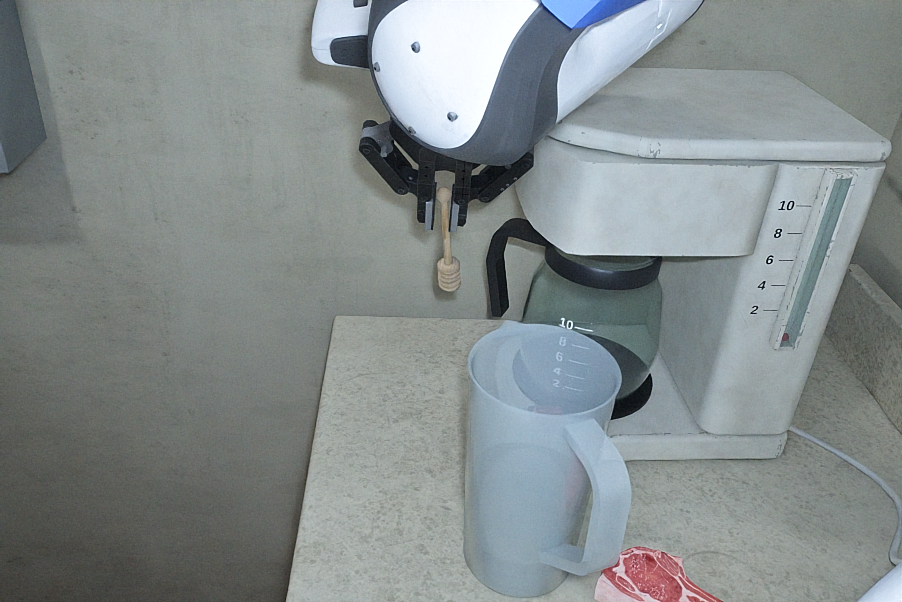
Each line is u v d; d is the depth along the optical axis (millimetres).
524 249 959
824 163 604
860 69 858
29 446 1095
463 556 648
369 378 837
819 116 641
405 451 747
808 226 621
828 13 826
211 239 939
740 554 667
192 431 1092
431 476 722
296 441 1108
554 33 291
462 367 863
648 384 790
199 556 1222
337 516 676
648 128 597
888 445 795
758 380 704
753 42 839
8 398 1051
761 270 645
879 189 919
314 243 946
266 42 822
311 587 615
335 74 841
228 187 905
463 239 949
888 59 854
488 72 316
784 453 776
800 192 609
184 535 1197
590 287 697
